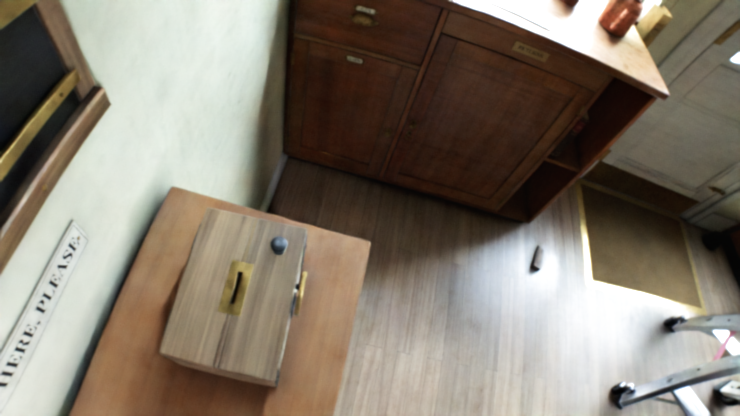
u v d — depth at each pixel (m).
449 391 1.390
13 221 0.282
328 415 0.492
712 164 1.715
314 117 1.517
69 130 0.335
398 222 1.747
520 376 1.455
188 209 0.617
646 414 1.418
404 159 1.612
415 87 1.273
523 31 0.977
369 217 1.736
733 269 1.963
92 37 0.355
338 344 0.547
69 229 0.400
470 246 1.743
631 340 1.608
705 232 2.106
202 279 0.449
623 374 1.509
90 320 0.488
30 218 0.303
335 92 1.382
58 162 0.327
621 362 1.540
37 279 0.359
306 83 1.374
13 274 0.321
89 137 0.405
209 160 0.849
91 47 0.359
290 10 1.117
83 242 0.435
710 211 1.970
